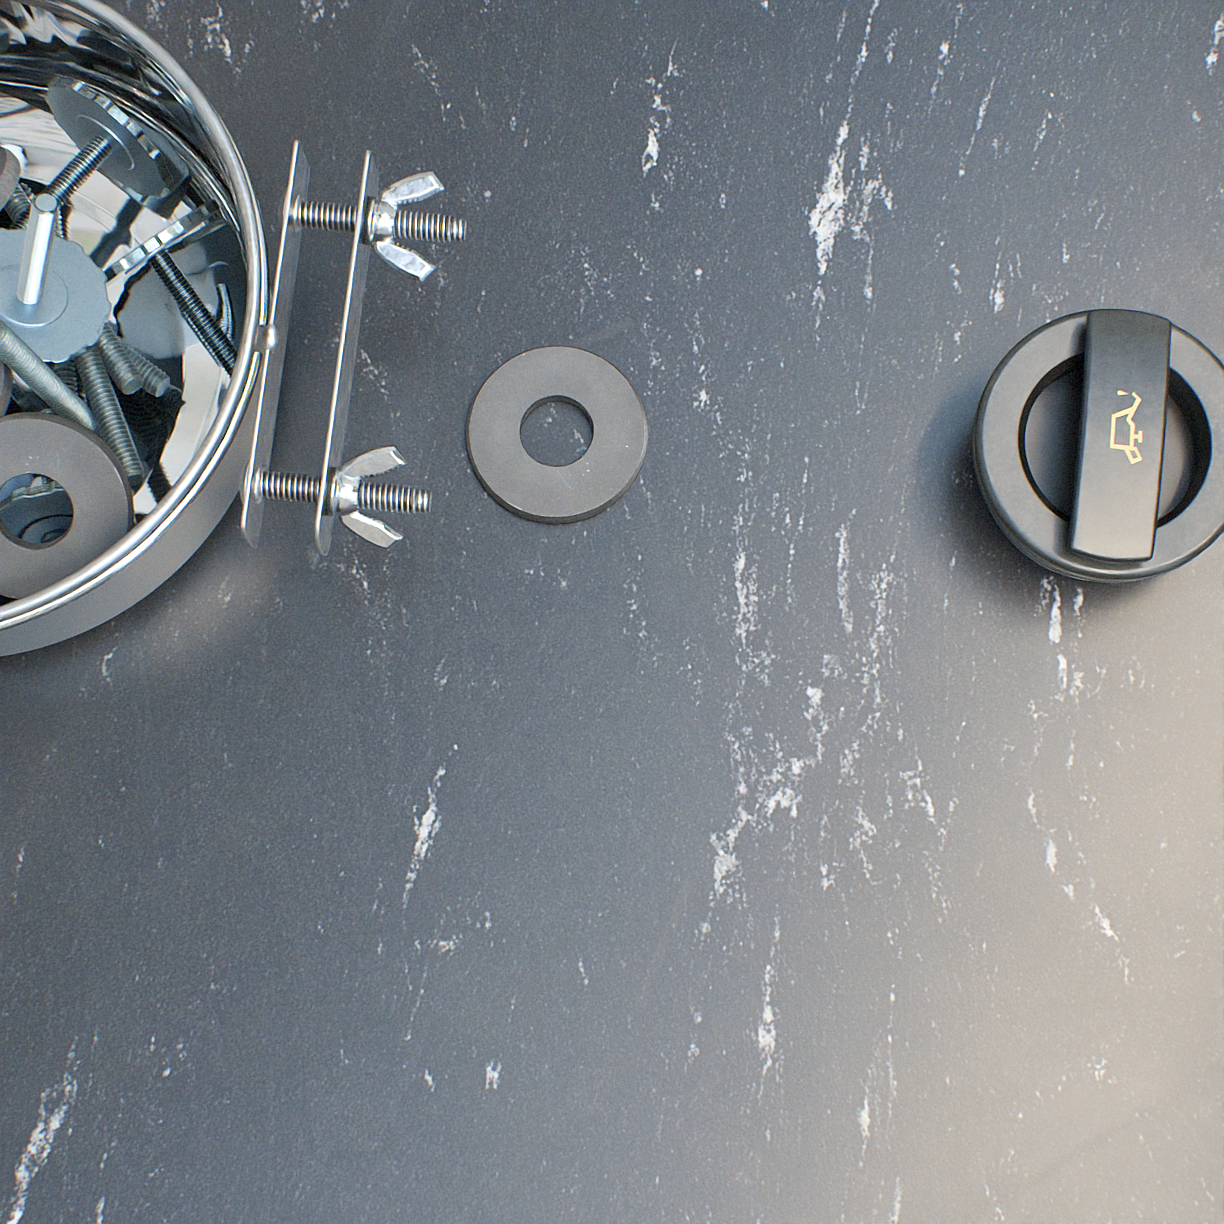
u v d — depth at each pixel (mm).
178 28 639
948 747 603
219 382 620
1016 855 598
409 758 603
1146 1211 583
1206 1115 587
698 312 624
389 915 596
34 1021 592
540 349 617
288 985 593
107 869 599
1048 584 611
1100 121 633
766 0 640
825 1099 588
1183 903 596
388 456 558
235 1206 584
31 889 598
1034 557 585
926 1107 587
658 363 622
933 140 632
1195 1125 586
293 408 620
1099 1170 584
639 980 593
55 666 608
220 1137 587
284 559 613
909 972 593
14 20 592
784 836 599
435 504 615
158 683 607
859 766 603
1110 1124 586
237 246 621
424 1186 584
